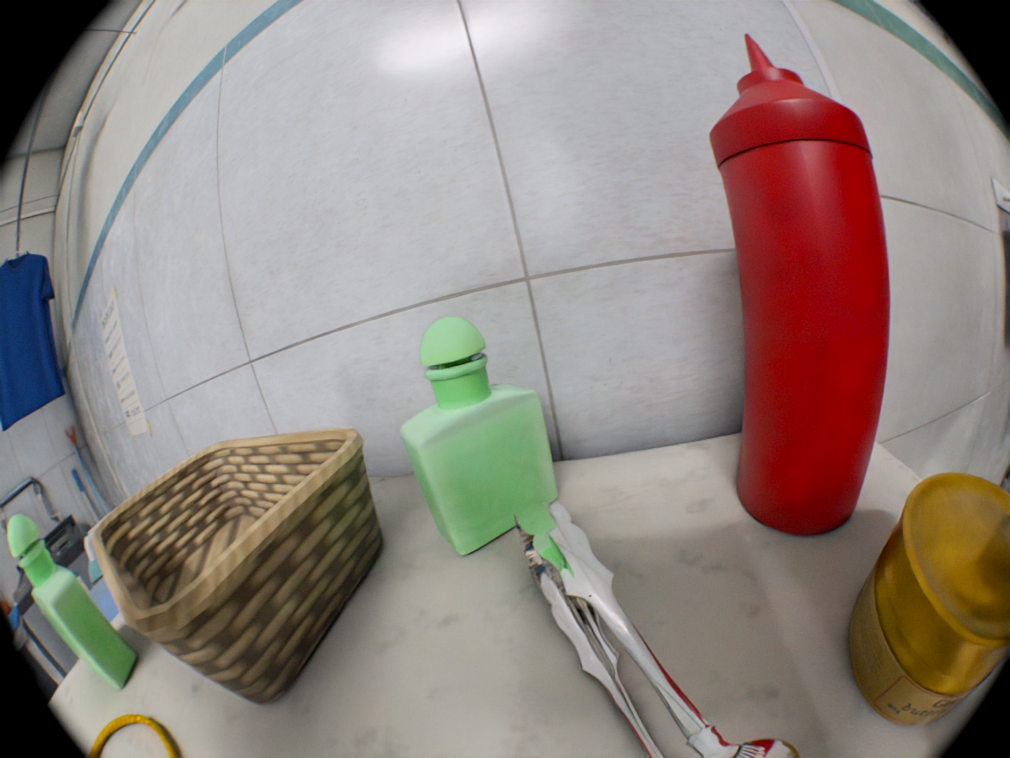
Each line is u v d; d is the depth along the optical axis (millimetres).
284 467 204
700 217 187
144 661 68
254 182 220
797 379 102
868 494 111
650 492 186
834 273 77
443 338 152
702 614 102
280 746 59
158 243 261
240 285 260
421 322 244
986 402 137
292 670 92
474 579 153
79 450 691
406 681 99
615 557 147
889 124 101
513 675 99
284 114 194
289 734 66
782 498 118
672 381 229
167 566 147
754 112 72
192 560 169
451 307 237
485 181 203
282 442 197
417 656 111
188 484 195
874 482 115
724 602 103
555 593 133
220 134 202
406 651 114
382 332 252
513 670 101
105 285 319
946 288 135
